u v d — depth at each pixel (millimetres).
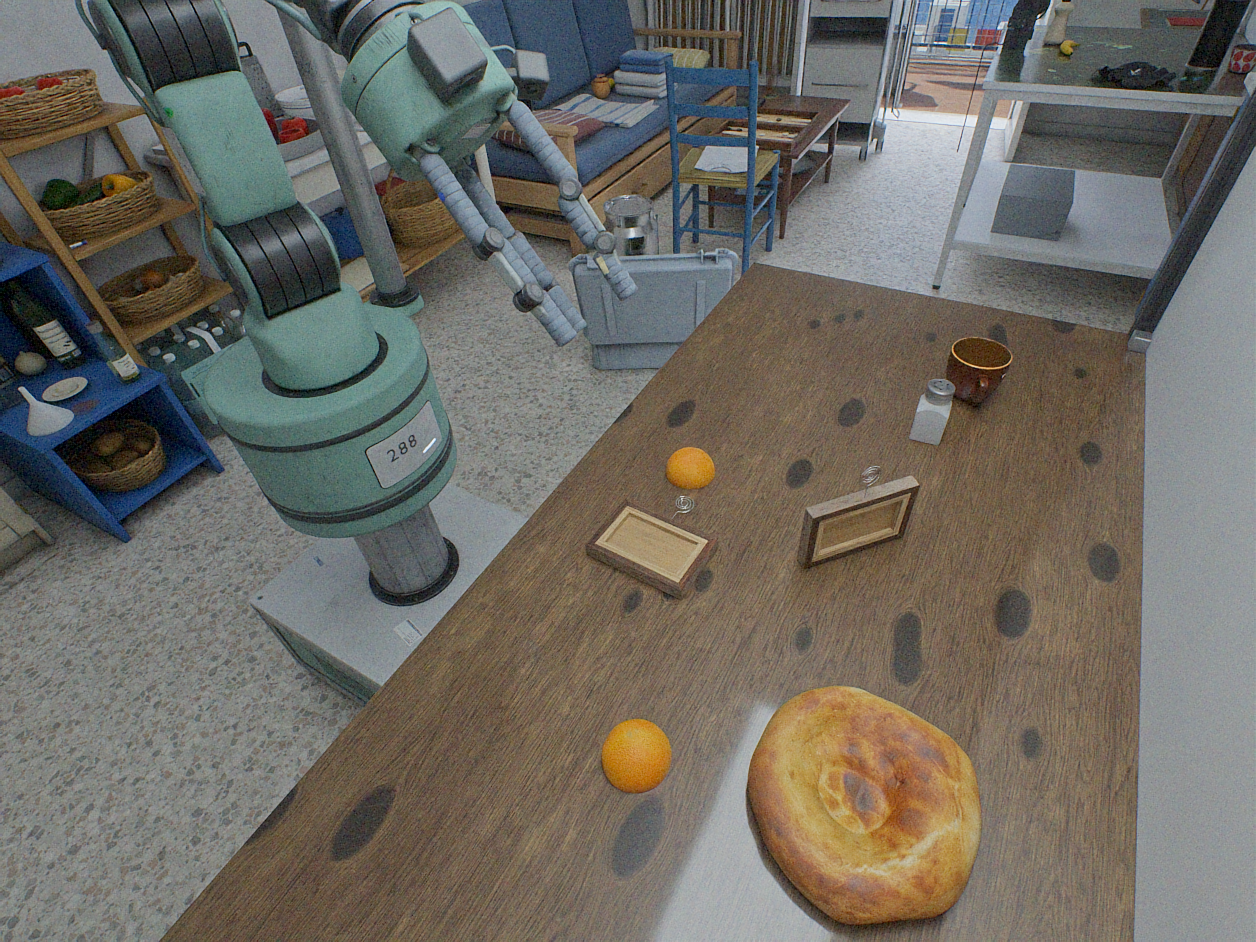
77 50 1992
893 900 556
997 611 805
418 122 399
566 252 3279
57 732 1565
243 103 800
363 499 1077
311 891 626
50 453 1760
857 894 561
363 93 401
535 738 723
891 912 555
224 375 1043
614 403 2369
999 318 1274
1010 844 621
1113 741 684
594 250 3277
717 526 931
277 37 2504
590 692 759
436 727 739
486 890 619
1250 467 643
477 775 697
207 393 1009
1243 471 655
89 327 1801
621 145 3256
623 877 620
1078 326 1239
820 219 3388
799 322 1304
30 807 1439
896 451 1020
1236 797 490
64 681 1666
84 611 1825
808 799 625
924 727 667
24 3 1857
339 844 655
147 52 721
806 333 1274
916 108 4628
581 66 3837
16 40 1865
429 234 2813
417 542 1316
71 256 1881
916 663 761
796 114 3273
